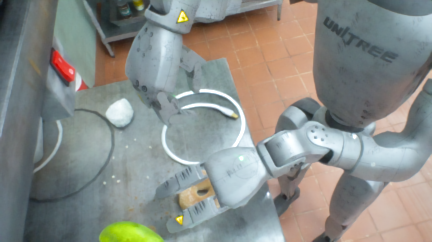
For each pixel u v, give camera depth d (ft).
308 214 4.635
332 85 2.105
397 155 1.574
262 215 1.825
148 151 2.149
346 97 2.065
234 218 1.830
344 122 2.404
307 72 6.209
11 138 0.750
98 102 2.449
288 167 1.525
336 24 1.765
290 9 7.365
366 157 1.571
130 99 2.434
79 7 6.107
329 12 1.789
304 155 1.518
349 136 1.614
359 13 1.648
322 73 2.128
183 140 2.171
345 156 1.579
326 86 2.176
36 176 2.127
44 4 1.110
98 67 6.390
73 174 2.106
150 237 1.647
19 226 0.704
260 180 1.525
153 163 2.092
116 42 7.307
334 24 1.776
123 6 6.538
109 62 6.952
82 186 2.048
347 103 2.101
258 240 1.748
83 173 2.103
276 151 1.532
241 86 6.170
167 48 1.265
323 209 4.654
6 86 0.804
